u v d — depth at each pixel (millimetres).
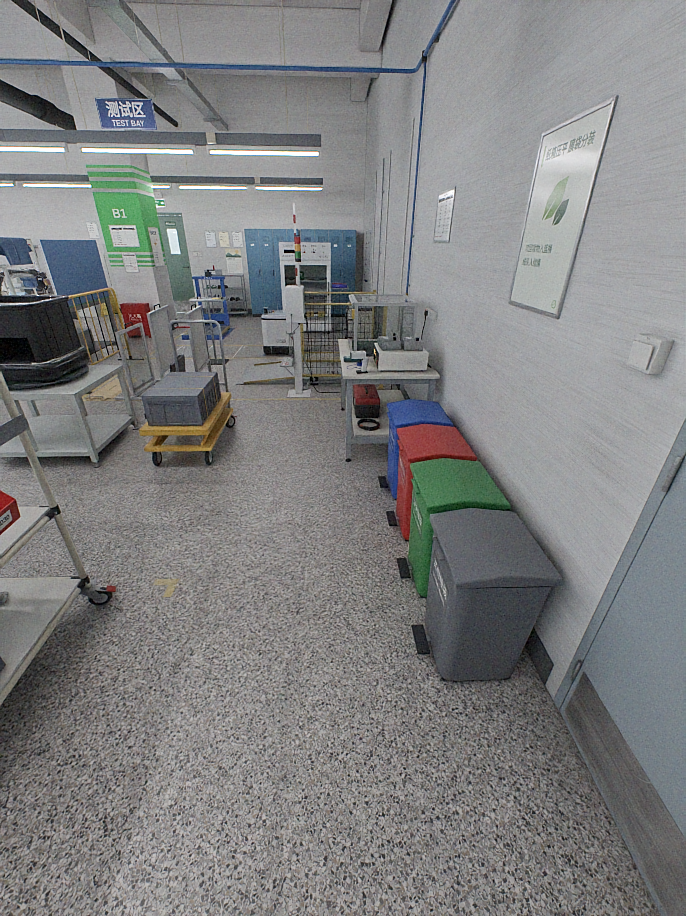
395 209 4805
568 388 1396
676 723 974
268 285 8850
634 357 1043
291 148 4226
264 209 8541
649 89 1036
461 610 1346
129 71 6045
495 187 1978
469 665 1511
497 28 1937
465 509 1573
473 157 2267
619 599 1161
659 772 1026
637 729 1098
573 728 1385
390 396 3854
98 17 5468
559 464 1455
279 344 6010
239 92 7600
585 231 1297
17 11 5413
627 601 1130
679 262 953
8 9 5401
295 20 5549
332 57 5748
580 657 1345
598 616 1253
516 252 1767
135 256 6775
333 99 7698
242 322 8572
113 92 5750
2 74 7362
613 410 1178
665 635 1003
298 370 4388
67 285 4603
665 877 1009
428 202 3265
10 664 1415
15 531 1449
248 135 4140
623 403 1138
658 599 1024
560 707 1468
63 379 2897
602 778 1240
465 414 2441
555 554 1487
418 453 2023
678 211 954
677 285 959
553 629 1505
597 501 1252
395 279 4854
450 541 1433
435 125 3037
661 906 1023
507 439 1874
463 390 2472
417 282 3687
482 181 2141
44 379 2782
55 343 2864
